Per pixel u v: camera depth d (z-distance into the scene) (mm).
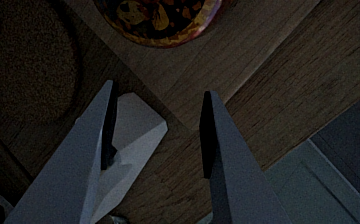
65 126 620
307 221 1114
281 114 461
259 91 464
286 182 1156
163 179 568
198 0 337
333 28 408
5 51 607
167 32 360
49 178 120
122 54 504
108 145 150
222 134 149
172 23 353
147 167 574
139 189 594
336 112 433
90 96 579
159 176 569
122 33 386
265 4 408
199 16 344
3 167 722
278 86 452
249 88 468
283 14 403
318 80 431
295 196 1144
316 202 1180
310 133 453
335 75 422
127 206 615
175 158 547
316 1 388
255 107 472
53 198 114
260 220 116
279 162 1174
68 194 116
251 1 413
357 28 399
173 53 471
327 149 1440
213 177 149
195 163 535
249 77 464
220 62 449
